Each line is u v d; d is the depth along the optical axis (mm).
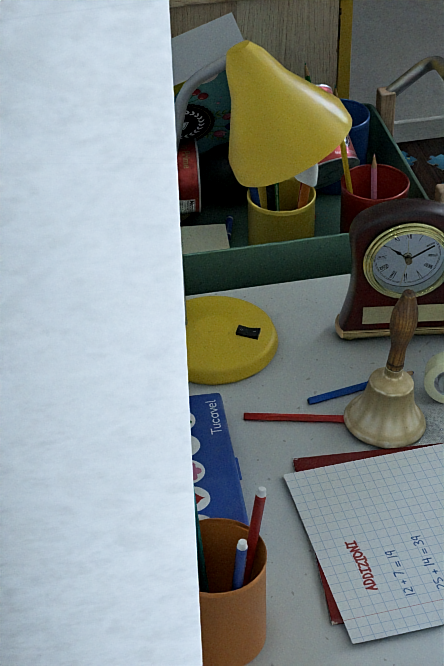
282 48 1779
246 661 1114
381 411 1308
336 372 1412
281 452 1318
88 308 372
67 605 444
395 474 1283
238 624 1079
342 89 1837
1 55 321
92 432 400
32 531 420
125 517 424
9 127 333
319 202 1754
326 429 1343
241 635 1089
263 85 1220
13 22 317
